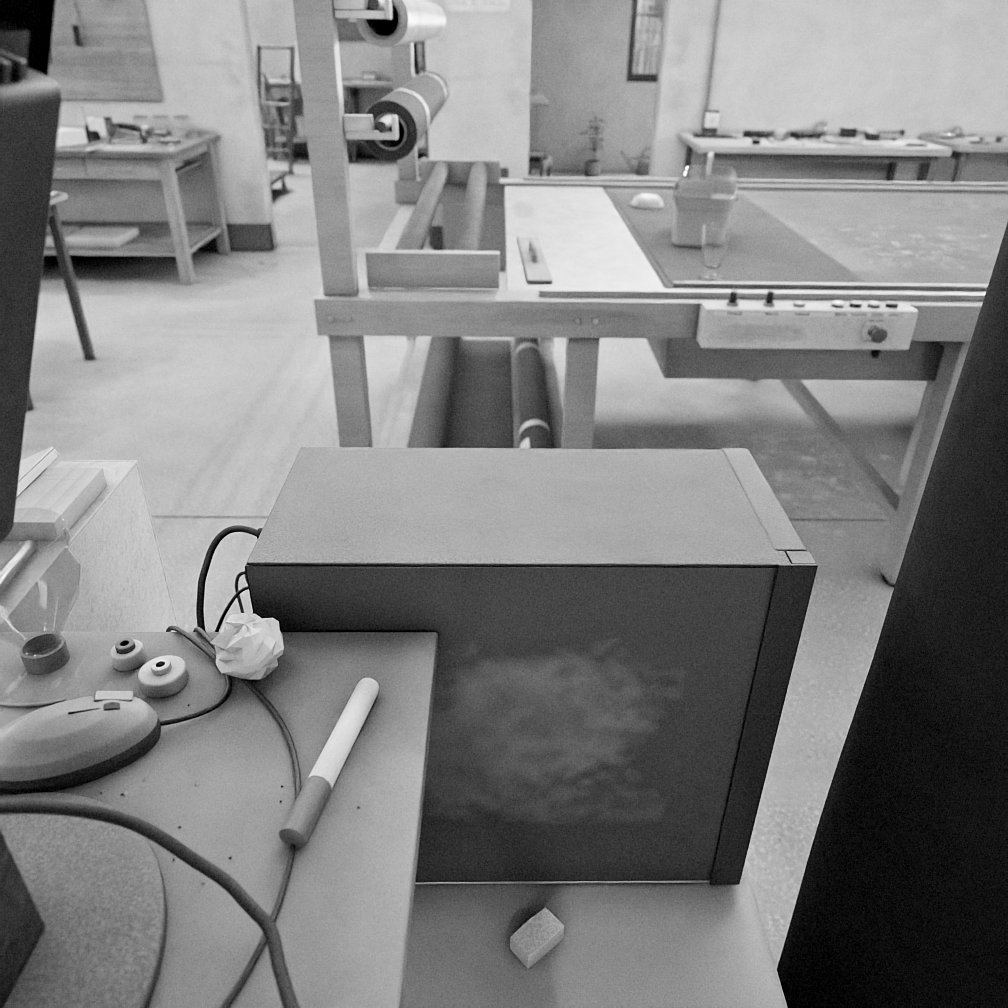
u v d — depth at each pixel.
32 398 3.678
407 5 1.919
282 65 10.024
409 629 0.682
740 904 0.849
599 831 0.817
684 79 5.547
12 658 0.640
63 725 0.533
